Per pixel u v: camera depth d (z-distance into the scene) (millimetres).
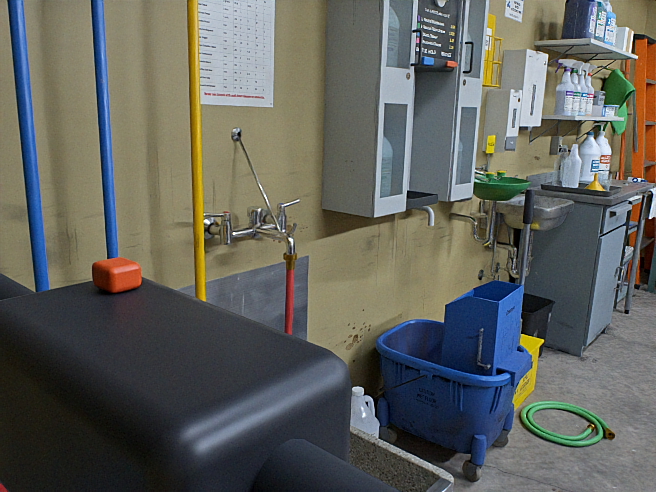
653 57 4329
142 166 1354
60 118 1187
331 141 1808
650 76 4371
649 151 4493
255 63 1559
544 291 3114
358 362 2218
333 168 1821
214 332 204
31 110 1013
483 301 1863
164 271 1455
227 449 150
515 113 2654
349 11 1680
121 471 152
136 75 1300
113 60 1252
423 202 1976
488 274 3026
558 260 3035
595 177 2933
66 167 1215
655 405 2548
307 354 188
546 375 2819
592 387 2705
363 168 1741
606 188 3092
